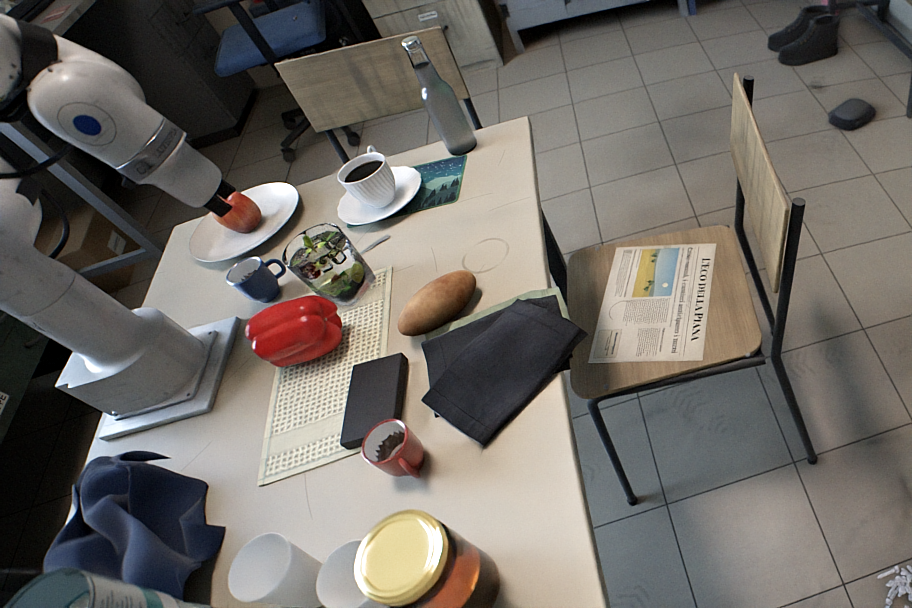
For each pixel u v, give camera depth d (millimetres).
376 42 1130
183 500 595
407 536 461
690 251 1209
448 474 621
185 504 593
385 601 432
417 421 656
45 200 1934
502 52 2604
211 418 661
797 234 838
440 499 605
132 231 1658
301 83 1146
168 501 588
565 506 602
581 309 1134
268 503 600
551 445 639
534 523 592
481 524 591
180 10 2050
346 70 1154
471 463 628
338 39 2319
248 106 2465
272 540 507
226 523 586
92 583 357
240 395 679
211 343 709
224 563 562
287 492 608
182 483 601
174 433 649
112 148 471
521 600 551
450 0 2222
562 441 642
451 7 2246
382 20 2175
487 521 593
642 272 1180
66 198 2027
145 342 620
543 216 1121
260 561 508
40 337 1268
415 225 840
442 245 813
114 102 457
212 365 693
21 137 1332
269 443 638
